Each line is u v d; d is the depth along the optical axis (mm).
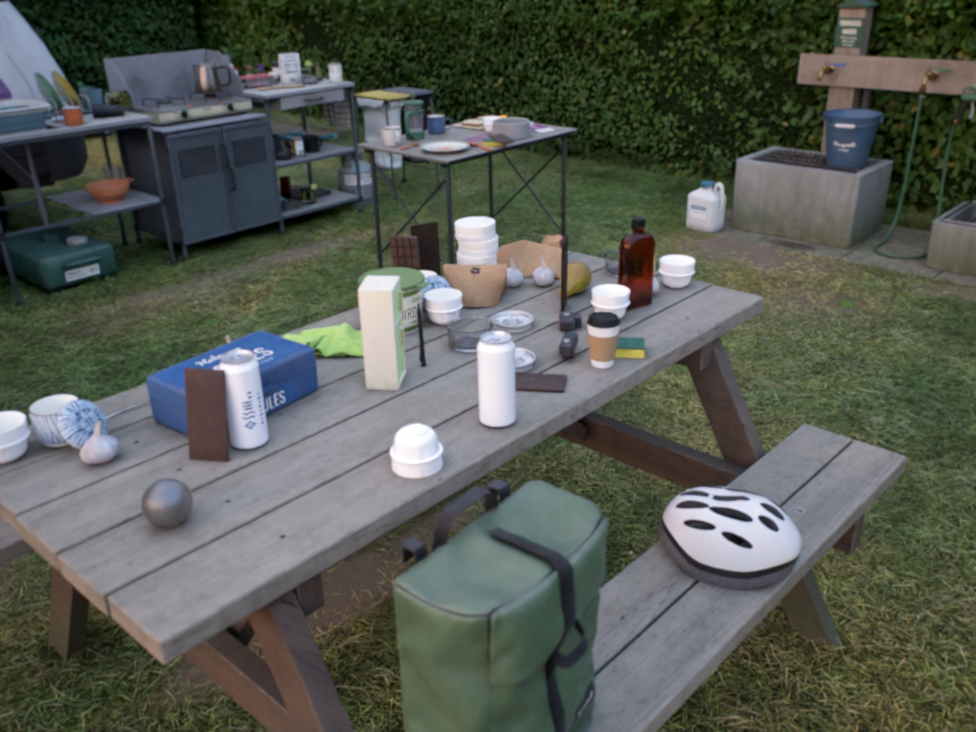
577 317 2027
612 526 2603
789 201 4981
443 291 2111
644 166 6483
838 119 4752
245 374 1518
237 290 4509
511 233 5257
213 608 1202
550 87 6816
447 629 1091
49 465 1550
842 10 4927
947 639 2173
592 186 6194
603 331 1799
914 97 5062
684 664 1503
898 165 5304
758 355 3664
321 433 1627
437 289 2108
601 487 2798
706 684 2013
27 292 4561
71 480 1504
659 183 6240
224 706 2010
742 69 5738
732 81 5812
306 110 8939
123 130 4976
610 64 6398
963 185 5102
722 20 5633
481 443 1580
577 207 5711
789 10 5391
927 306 4083
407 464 1474
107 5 8727
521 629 1099
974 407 3205
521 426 1633
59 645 2169
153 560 1300
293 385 1724
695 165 6174
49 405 1629
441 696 1150
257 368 1538
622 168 6490
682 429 3125
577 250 4964
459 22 7144
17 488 1486
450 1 7054
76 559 1308
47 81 4518
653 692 1449
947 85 4682
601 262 2461
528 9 6714
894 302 4154
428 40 7476
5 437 1527
